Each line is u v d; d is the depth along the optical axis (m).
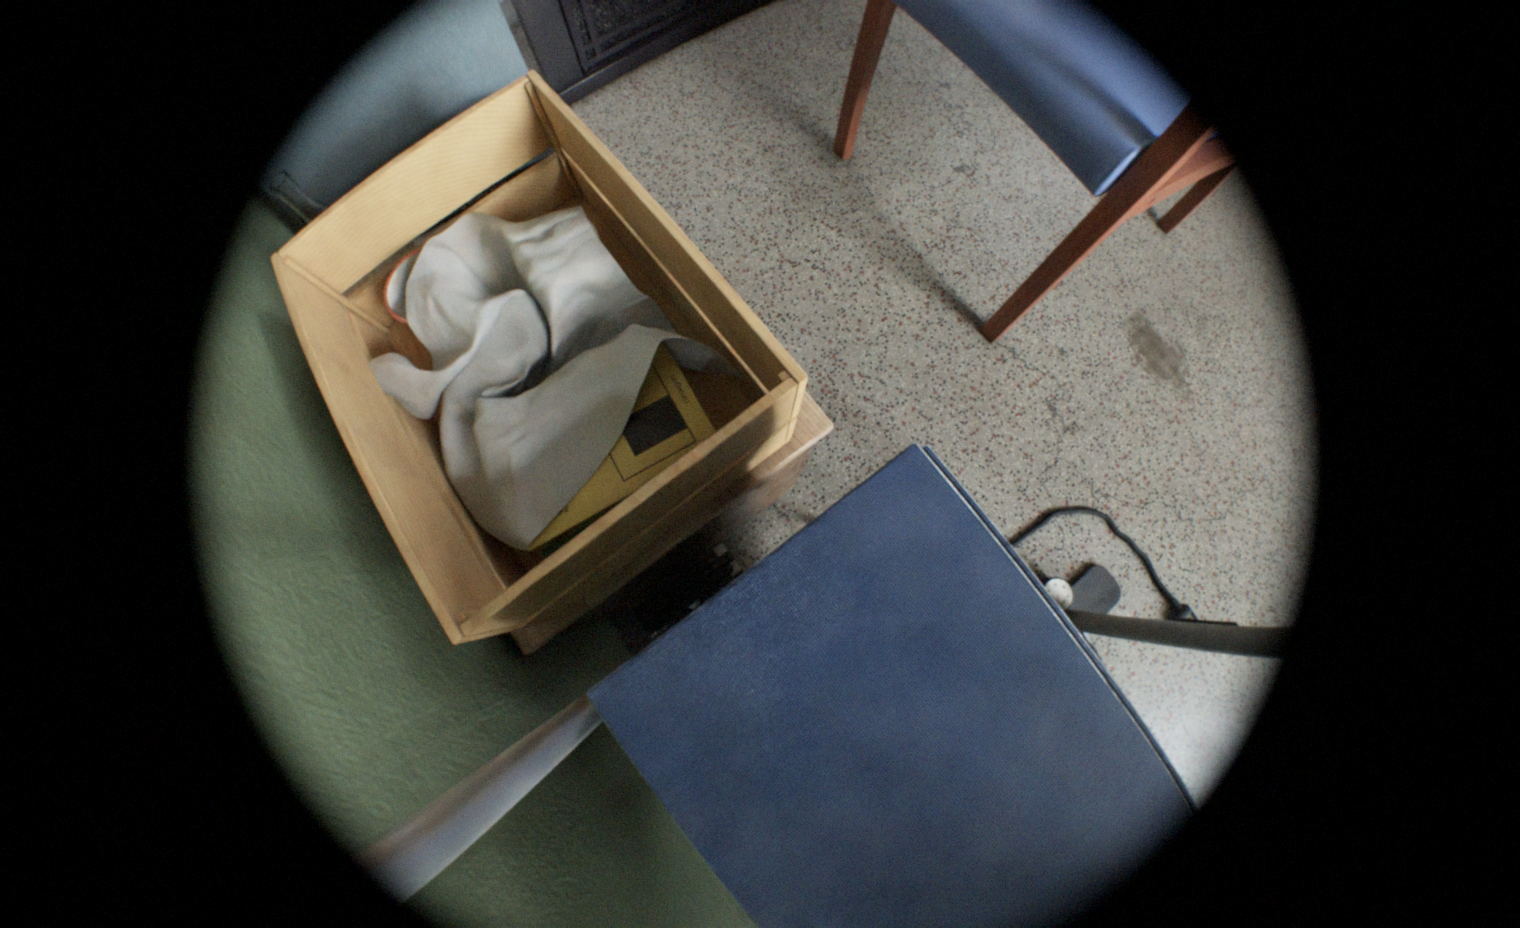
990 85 0.672
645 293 0.537
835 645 0.251
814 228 1.087
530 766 0.181
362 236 0.426
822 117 1.159
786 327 1.036
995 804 0.232
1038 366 1.012
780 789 0.237
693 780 0.238
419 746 0.287
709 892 0.467
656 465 0.416
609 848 0.386
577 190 0.552
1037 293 0.834
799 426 0.511
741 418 0.338
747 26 1.239
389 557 0.389
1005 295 1.048
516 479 0.409
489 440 0.413
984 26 0.621
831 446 0.979
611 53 1.133
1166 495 0.949
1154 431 0.979
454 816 0.132
